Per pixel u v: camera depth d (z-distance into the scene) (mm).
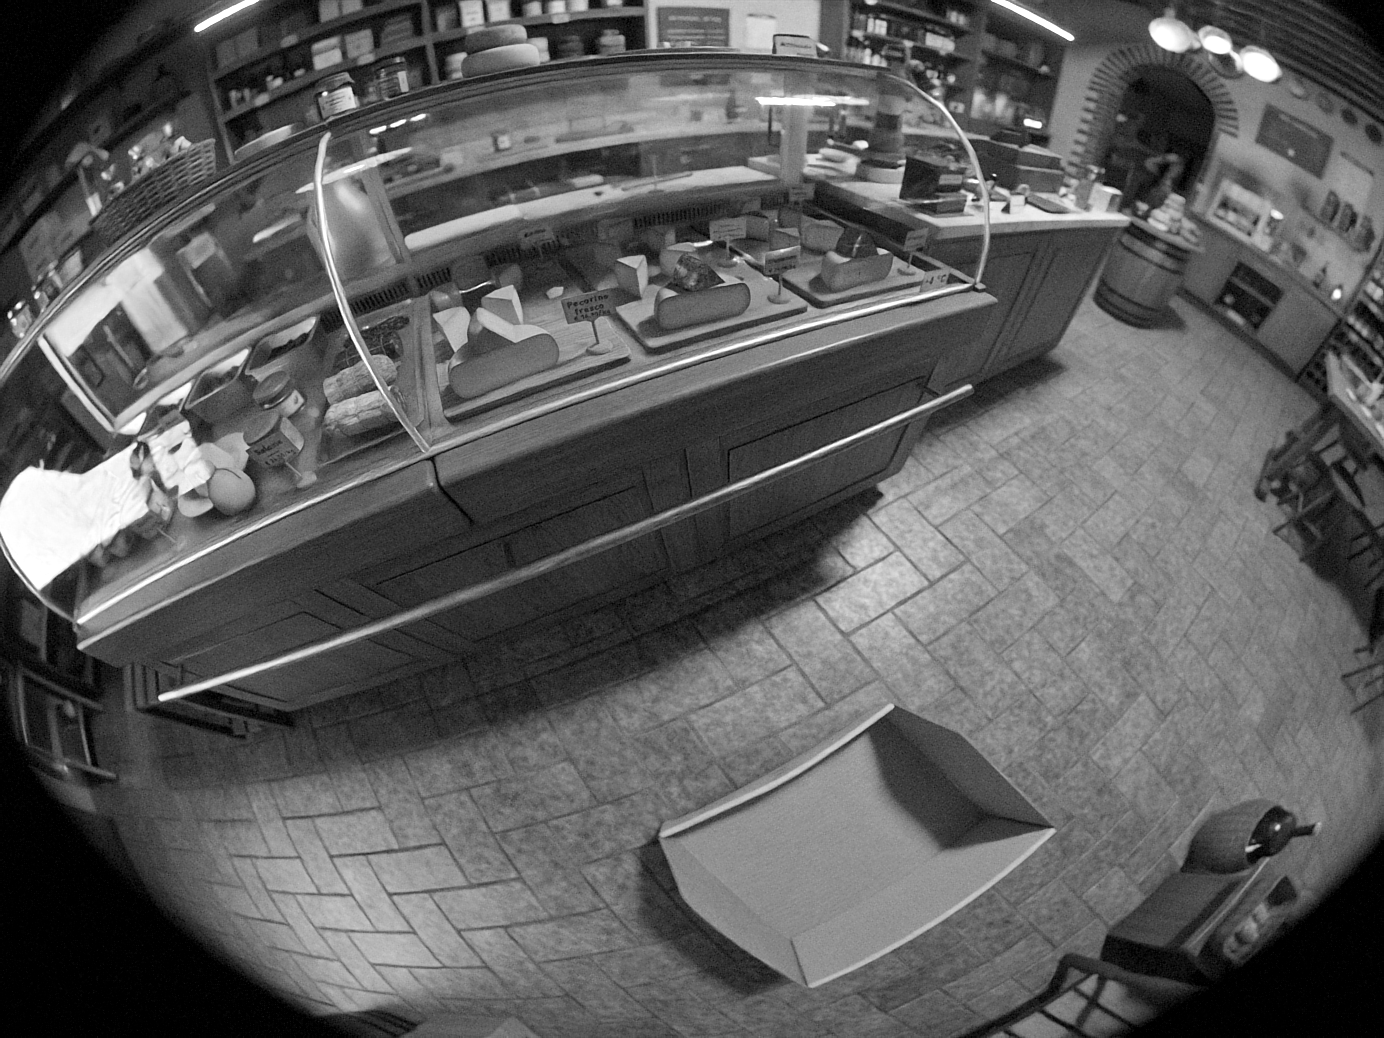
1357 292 1272
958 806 780
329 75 1068
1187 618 1062
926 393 1049
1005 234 1043
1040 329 1638
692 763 907
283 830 519
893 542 1347
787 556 1320
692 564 1147
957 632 1135
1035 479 1503
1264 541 1223
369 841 604
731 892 638
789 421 846
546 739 928
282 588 461
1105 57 2131
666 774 884
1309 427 1215
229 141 926
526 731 938
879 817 784
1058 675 1010
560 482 614
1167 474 1505
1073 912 437
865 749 920
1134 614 1108
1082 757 820
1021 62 2467
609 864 693
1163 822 578
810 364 684
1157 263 1926
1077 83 2606
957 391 930
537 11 1279
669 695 1034
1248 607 1034
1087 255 1368
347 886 452
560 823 765
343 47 975
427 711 938
